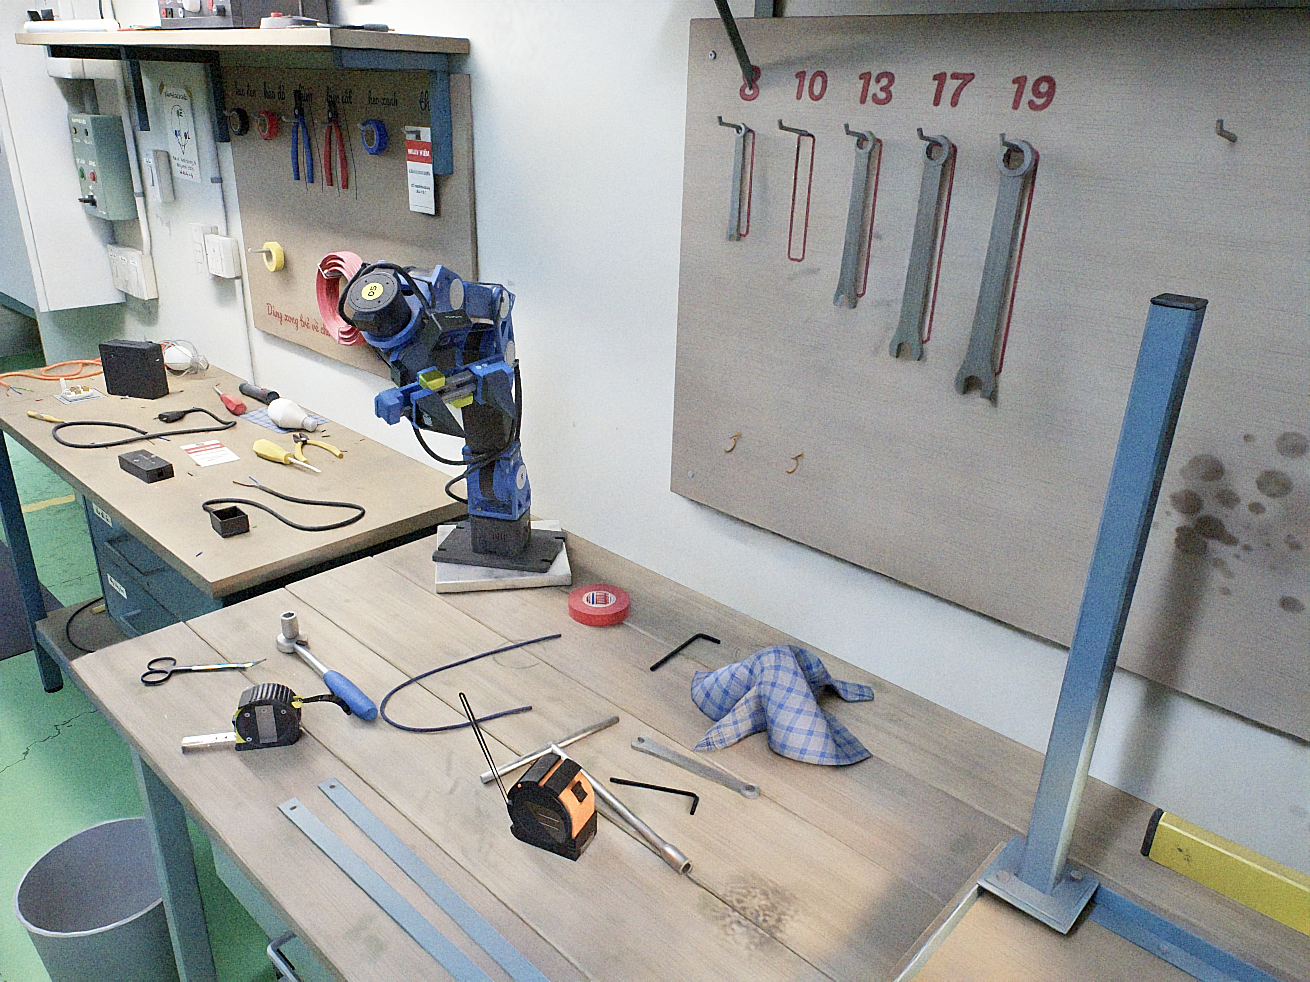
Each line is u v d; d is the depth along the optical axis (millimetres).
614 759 1069
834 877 920
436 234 1627
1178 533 927
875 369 1108
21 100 2427
